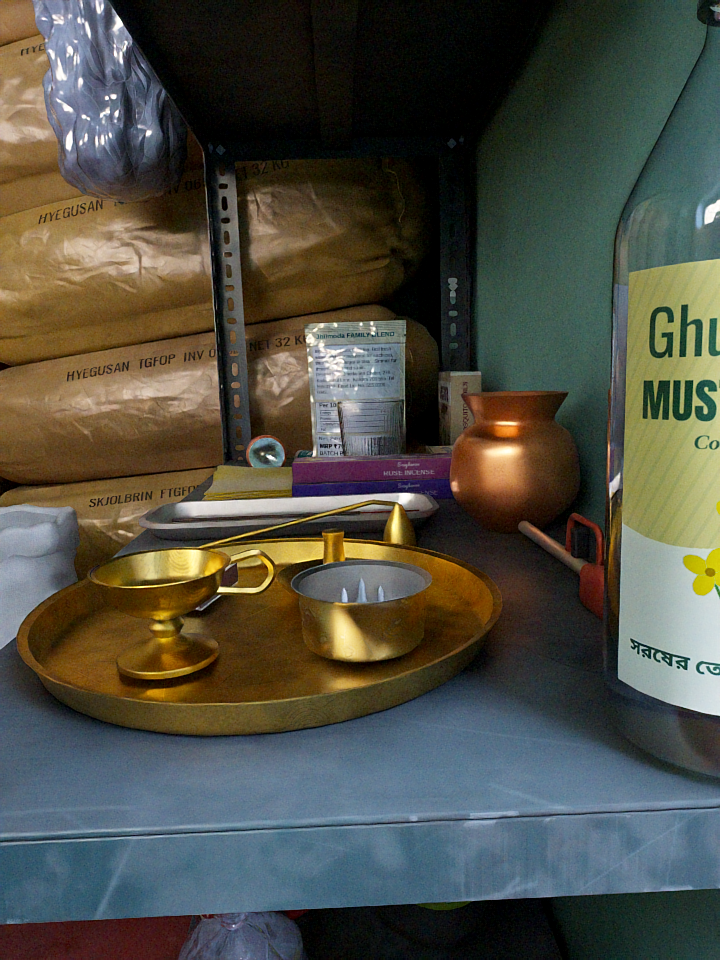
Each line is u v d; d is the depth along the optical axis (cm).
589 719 27.0
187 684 31.0
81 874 21.6
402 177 112.5
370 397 90.2
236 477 85.6
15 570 89.7
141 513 117.4
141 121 87.8
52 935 83.0
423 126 99.6
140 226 107.9
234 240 105.6
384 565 36.8
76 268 109.1
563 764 24.0
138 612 30.3
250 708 25.8
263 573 47.6
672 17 42.1
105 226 108.3
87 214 109.1
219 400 105.6
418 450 123.8
